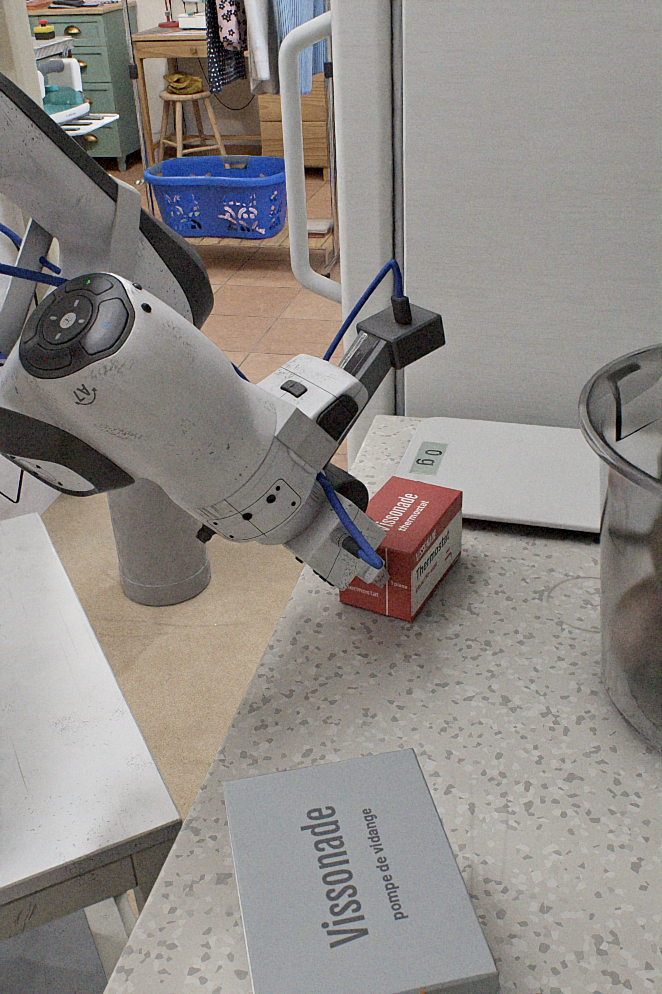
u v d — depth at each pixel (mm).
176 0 5739
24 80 2191
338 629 729
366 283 985
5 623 910
